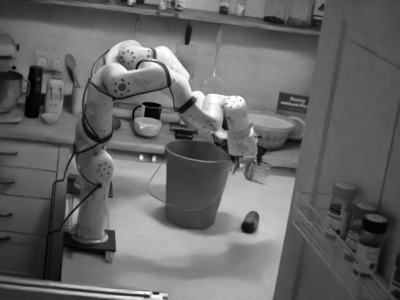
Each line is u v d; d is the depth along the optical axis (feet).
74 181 12.566
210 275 10.613
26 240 14.799
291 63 15.969
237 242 11.651
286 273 6.973
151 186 13.163
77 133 10.772
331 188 6.341
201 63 15.843
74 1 14.724
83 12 15.436
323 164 6.545
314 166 6.603
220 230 11.954
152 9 14.949
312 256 6.572
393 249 5.363
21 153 14.392
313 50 15.936
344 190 5.767
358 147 5.972
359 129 5.975
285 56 15.926
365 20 5.933
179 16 14.926
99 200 10.666
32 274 14.976
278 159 14.703
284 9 15.696
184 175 11.635
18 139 14.325
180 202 11.778
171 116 15.628
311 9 15.540
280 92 15.508
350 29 6.240
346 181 6.114
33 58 15.582
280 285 7.073
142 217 12.010
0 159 14.391
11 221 14.689
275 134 14.747
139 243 11.203
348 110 6.157
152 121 14.966
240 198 13.196
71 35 15.527
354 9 6.105
